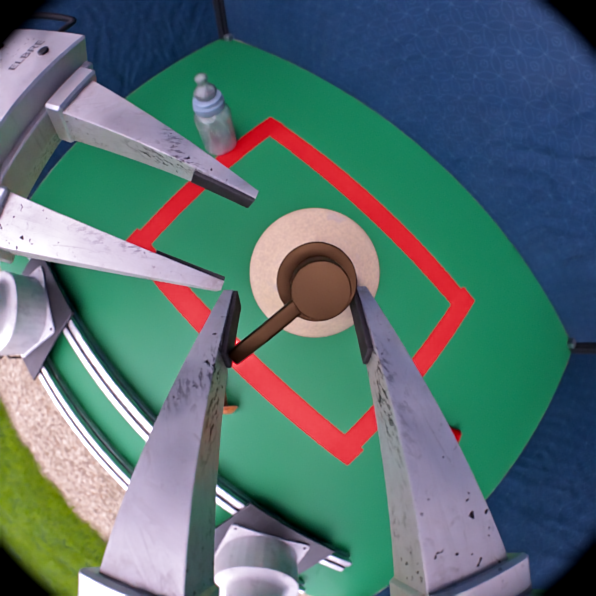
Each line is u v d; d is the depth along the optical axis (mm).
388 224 386
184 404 66
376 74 337
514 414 358
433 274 380
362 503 328
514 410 359
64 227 71
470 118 284
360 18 245
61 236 71
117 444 319
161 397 336
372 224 385
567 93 124
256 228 374
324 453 338
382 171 399
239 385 345
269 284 122
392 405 65
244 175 384
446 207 398
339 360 357
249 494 323
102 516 972
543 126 191
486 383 363
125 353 340
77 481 996
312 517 322
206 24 370
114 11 192
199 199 376
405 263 380
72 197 366
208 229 371
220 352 84
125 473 289
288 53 406
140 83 401
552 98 149
